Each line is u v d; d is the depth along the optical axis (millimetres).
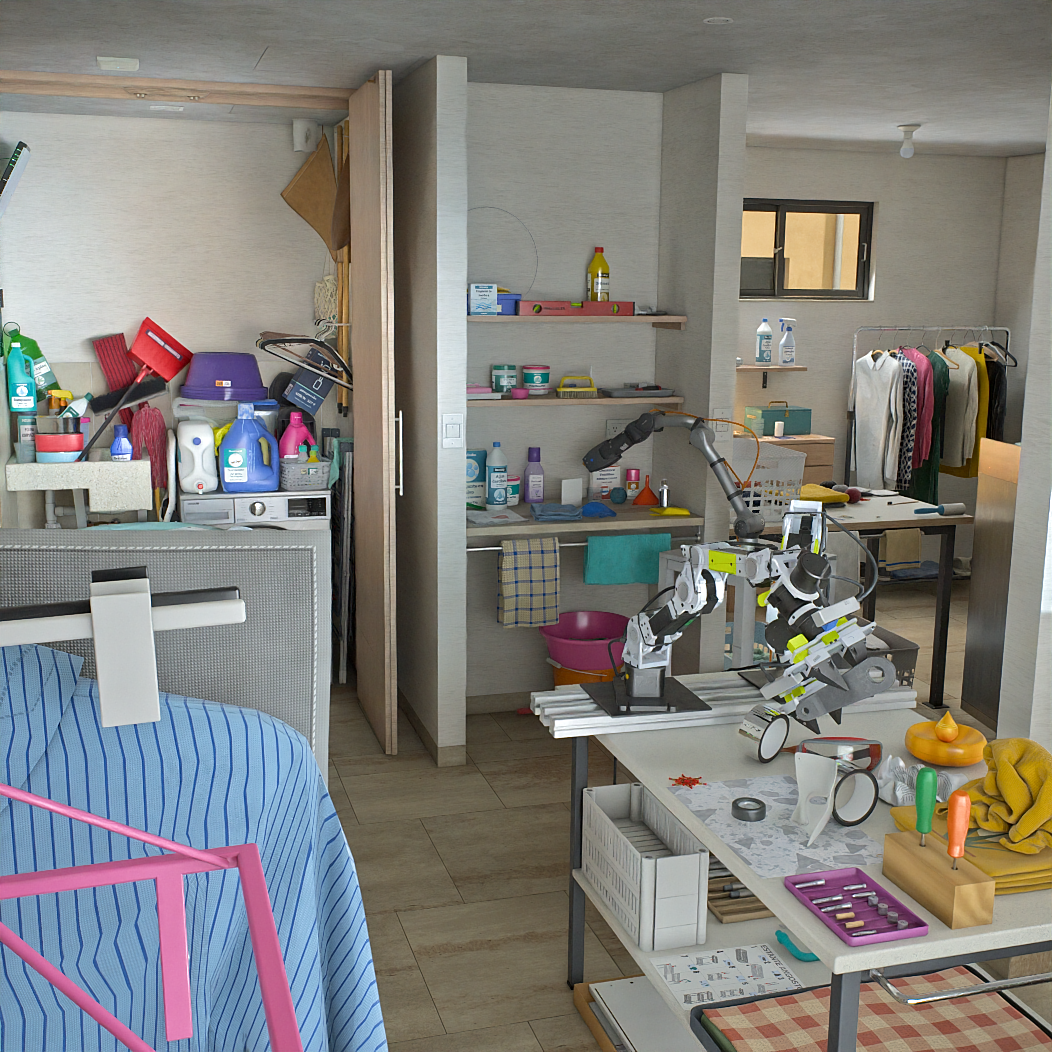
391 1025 3004
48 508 5523
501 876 3757
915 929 1904
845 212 7139
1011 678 3163
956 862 1999
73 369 5560
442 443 4370
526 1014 3055
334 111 5182
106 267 5533
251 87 4793
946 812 2267
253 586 728
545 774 4533
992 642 4729
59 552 697
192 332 5684
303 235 5746
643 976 3124
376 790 4375
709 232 4574
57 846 648
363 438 4887
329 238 5583
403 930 3444
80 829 651
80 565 700
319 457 5444
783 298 7114
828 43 3861
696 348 4722
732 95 4451
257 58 4243
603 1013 2993
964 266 7345
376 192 4380
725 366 4629
